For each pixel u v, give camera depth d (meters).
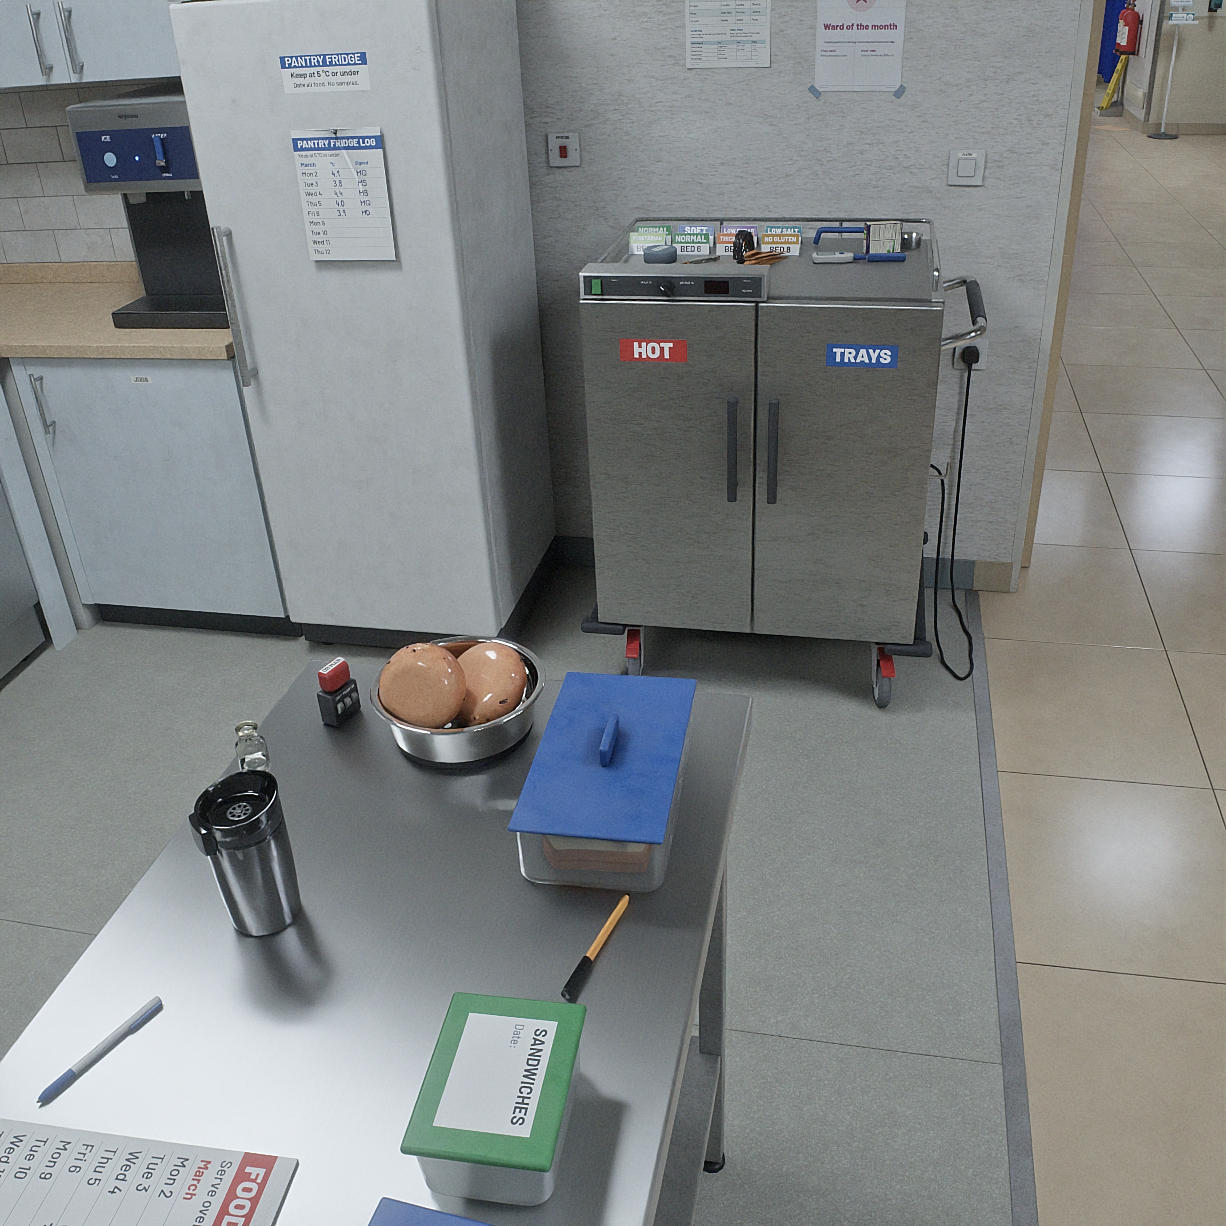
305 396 2.863
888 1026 2.113
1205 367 5.041
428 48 2.388
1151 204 7.916
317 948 1.131
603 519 2.819
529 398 3.252
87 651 3.398
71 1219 0.884
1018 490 3.279
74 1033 1.050
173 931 1.158
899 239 2.757
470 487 2.894
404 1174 0.916
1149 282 6.230
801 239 2.878
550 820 1.166
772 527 2.734
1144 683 3.003
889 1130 1.927
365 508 2.990
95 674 3.286
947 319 3.085
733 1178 1.866
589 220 3.157
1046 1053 2.040
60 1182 0.913
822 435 2.595
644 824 1.155
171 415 3.045
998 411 3.179
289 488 3.009
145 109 2.774
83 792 2.820
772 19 2.810
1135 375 4.984
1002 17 2.700
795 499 2.686
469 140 2.637
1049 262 2.956
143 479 3.168
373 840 1.265
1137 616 3.289
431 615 3.115
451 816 1.294
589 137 3.046
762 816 2.634
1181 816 2.556
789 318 2.479
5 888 2.533
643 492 2.760
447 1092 0.903
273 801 1.092
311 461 2.954
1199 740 2.786
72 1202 0.897
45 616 3.354
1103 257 6.716
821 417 2.574
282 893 1.133
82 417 3.109
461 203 2.618
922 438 2.548
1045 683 3.027
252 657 3.326
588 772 1.230
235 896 1.116
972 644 3.192
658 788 1.202
